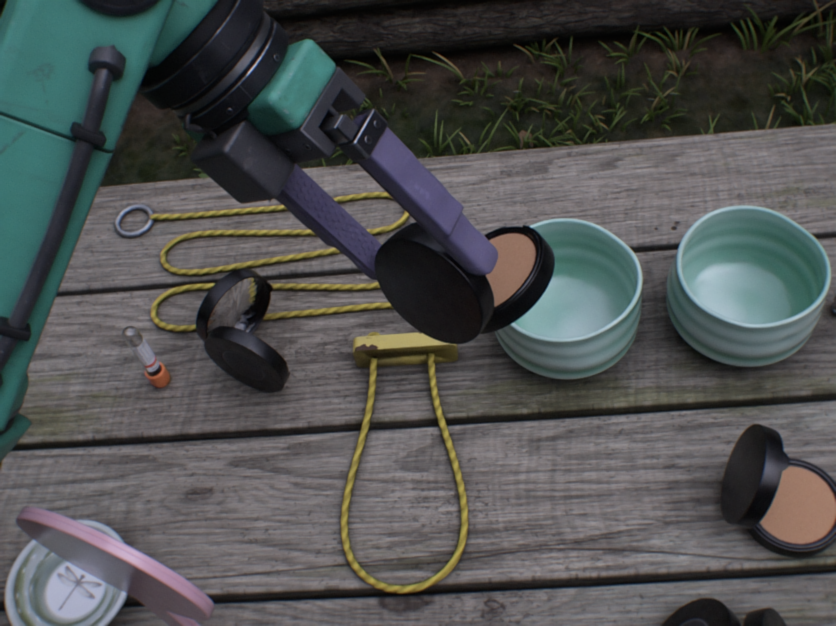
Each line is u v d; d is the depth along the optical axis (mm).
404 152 465
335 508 753
